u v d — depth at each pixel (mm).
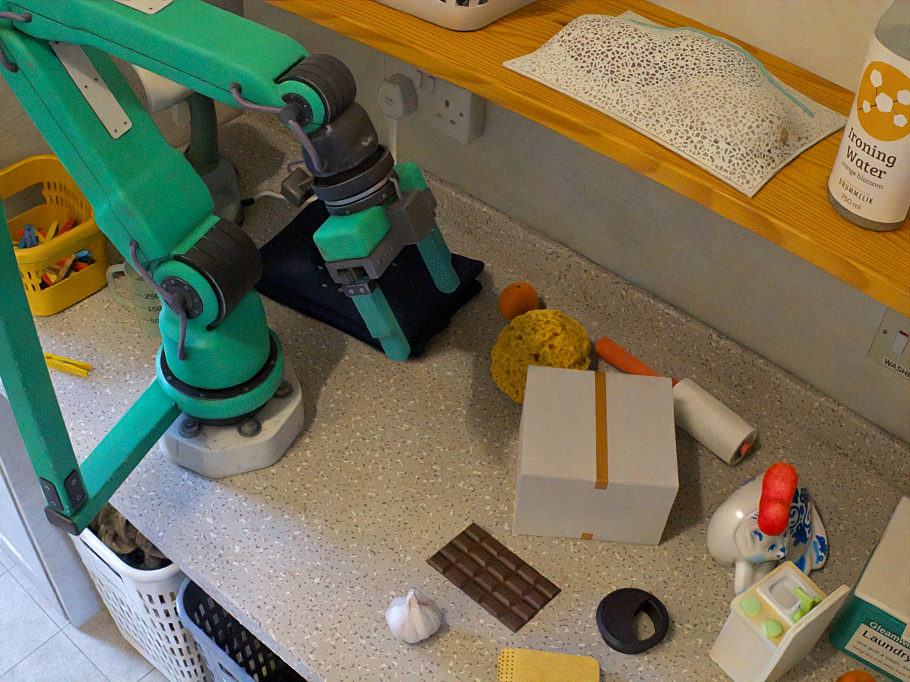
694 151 820
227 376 1032
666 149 819
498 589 1010
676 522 1086
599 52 863
